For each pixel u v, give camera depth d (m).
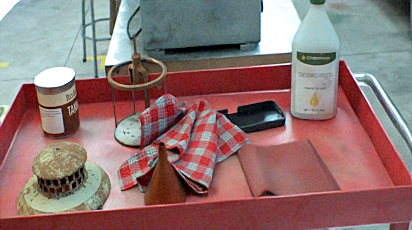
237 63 1.487
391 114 1.130
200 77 1.289
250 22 1.476
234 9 1.460
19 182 1.059
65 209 0.953
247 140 1.122
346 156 1.074
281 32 1.591
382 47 3.619
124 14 1.782
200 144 1.080
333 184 0.994
